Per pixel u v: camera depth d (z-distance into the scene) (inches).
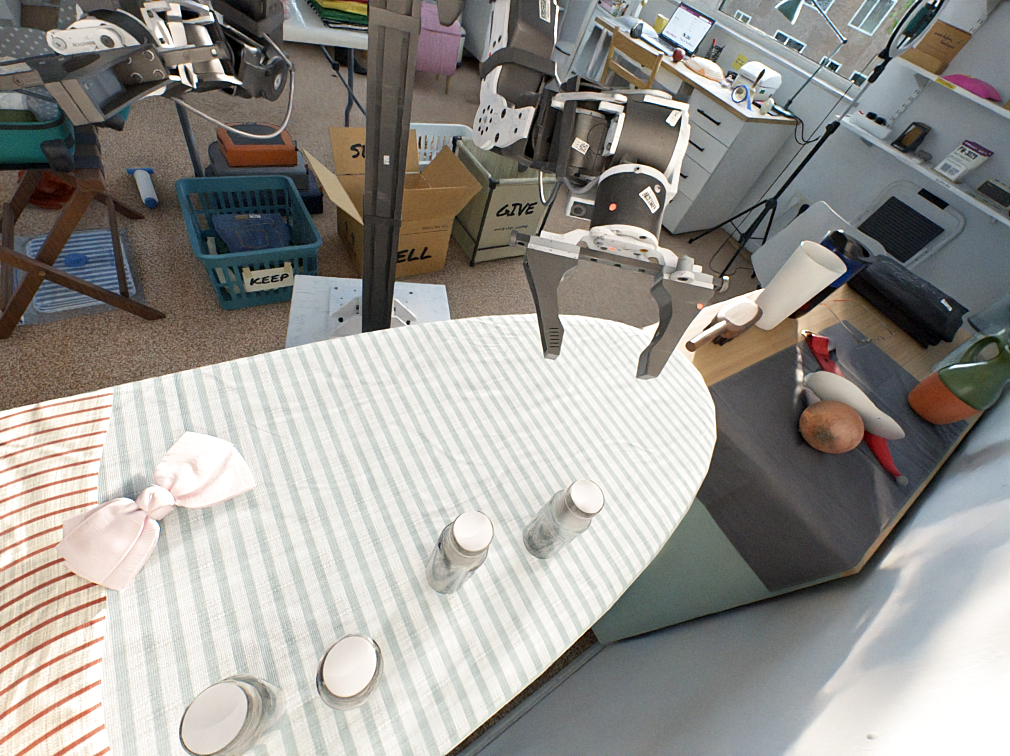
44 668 9.56
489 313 71.59
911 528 22.79
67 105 10.95
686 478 17.94
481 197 70.56
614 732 22.32
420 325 19.25
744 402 25.48
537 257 12.98
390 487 14.32
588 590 14.00
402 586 12.61
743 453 23.35
